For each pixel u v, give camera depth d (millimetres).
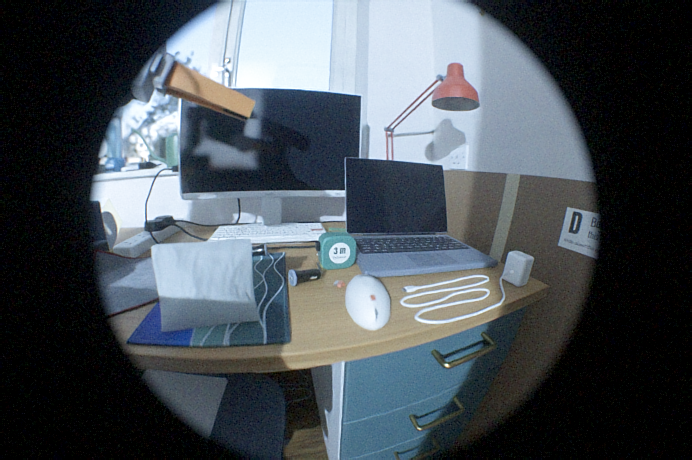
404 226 598
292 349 209
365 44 729
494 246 562
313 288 338
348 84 872
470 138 656
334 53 833
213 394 350
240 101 231
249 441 275
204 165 529
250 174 569
